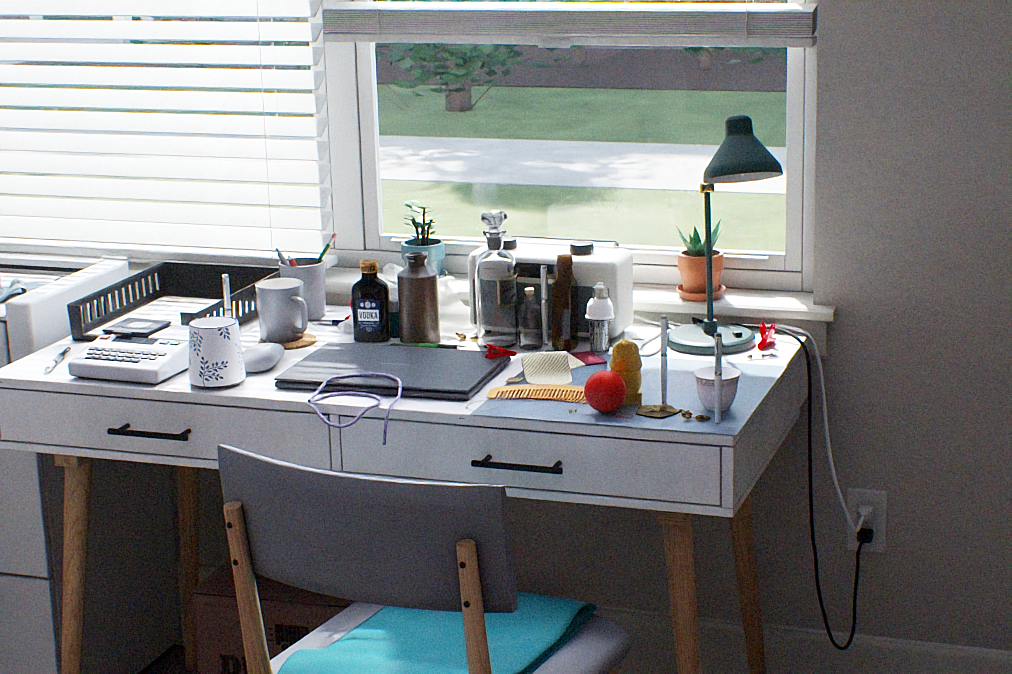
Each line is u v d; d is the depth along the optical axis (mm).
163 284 3603
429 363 3039
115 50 3598
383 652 2670
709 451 2724
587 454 2789
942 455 3240
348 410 2900
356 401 2914
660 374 3007
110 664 3577
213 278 3575
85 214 3693
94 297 3377
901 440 3257
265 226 3561
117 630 3594
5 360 3319
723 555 3421
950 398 3210
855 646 3367
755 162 2880
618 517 3471
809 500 3211
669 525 2847
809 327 3245
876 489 3294
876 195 3164
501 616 2763
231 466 2507
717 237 3297
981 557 3263
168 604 3775
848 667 3382
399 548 2388
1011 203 3094
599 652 2682
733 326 3214
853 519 3316
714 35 3182
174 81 3556
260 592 3332
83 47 3626
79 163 3685
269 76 3505
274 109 3497
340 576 2441
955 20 3050
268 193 3531
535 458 2819
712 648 3460
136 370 3025
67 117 3671
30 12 3614
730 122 2923
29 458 3308
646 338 3224
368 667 2557
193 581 3659
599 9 3243
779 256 3334
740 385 2937
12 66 3695
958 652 3309
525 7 3296
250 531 2518
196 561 3650
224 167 3586
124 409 3037
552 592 3555
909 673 3346
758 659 3305
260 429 2963
